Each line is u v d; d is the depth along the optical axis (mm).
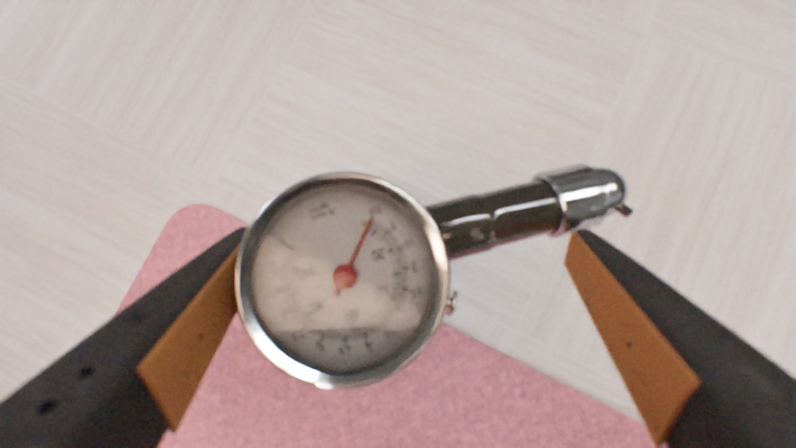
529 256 239
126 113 271
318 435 227
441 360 230
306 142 259
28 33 285
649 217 239
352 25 271
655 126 247
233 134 263
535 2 266
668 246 235
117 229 258
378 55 266
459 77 260
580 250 102
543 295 235
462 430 223
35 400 58
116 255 255
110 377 63
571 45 259
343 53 268
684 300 78
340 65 267
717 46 253
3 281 257
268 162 259
